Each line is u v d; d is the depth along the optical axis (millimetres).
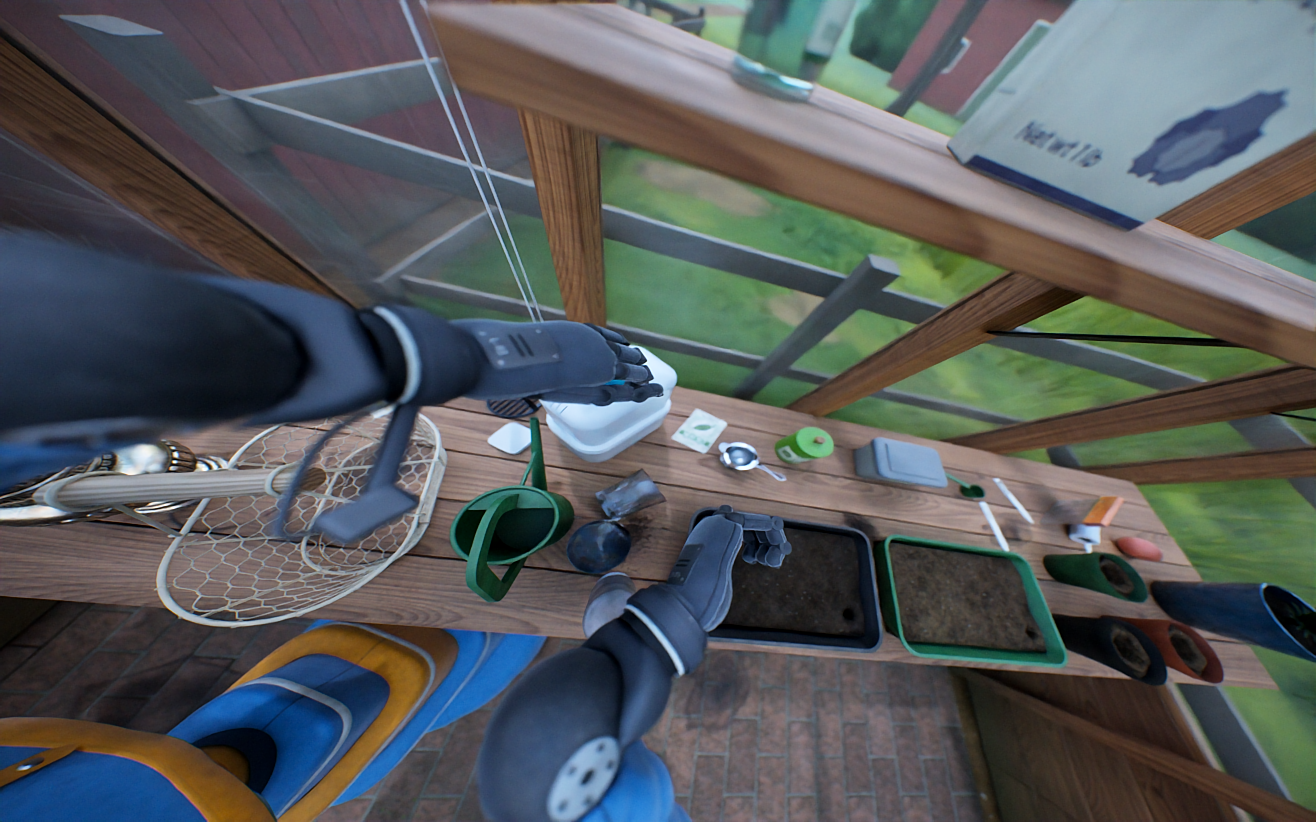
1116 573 597
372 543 411
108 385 69
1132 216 165
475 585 269
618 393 229
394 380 123
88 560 344
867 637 460
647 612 185
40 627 743
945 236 131
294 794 355
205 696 744
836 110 162
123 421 74
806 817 876
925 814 940
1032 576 576
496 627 395
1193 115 129
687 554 240
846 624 459
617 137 112
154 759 244
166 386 75
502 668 775
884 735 1023
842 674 1090
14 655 713
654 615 180
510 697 146
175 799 234
